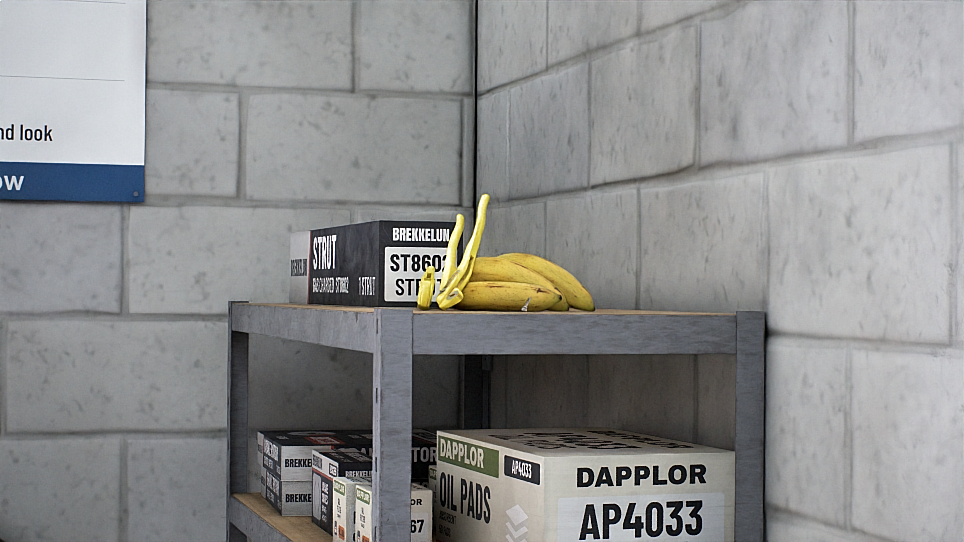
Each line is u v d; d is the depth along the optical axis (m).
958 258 1.667
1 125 2.995
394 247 2.413
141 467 3.064
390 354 1.933
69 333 3.032
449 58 3.228
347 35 3.174
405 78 3.204
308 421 3.148
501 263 2.193
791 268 2.003
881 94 1.811
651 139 2.414
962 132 1.666
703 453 2.102
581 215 2.682
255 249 3.124
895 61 1.784
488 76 3.165
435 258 2.430
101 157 3.043
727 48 2.177
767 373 2.059
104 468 3.048
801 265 1.979
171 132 3.083
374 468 1.953
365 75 3.183
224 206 3.111
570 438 2.291
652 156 2.410
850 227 1.871
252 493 3.022
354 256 2.543
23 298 3.011
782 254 2.025
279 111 3.137
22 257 3.011
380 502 1.929
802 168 1.979
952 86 1.680
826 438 1.917
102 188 3.043
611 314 2.013
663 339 2.026
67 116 3.027
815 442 1.941
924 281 1.725
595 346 2.003
